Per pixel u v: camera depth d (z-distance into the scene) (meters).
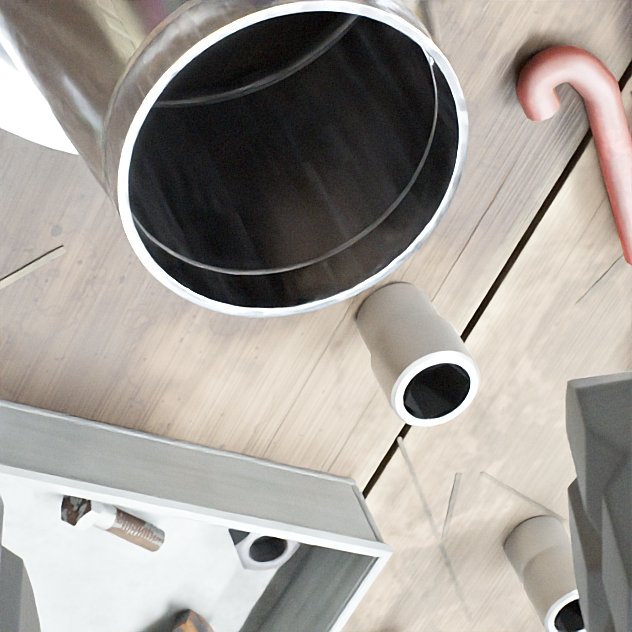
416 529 0.568
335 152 0.400
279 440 0.527
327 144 0.404
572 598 0.553
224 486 0.504
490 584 0.596
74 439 0.486
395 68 0.400
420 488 0.557
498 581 0.596
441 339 0.479
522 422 0.553
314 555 0.549
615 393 0.089
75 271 0.468
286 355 0.508
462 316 0.520
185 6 0.329
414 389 0.496
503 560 0.590
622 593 0.081
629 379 0.089
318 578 0.544
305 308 0.363
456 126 0.350
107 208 0.459
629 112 0.493
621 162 0.484
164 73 0.320
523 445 0.560
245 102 0.429
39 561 0.521
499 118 0.481
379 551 0.516
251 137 0.416
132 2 0.335
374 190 0.381
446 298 0.514
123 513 0.511
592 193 0.506
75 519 0.498
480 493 0.567
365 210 0.379
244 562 0.532
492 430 0.551
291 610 0.553
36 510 0.509
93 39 0.340
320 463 0.537
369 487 0.552
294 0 0.321
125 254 0.470
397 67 0.399
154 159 0.402
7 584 0.097
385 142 0.388
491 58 0.468
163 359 0.495
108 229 0.463
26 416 0.483
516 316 0.526
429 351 0.474
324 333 0.507
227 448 0.522
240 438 0.521
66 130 0.362
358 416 0.531
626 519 0.082
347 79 0.417
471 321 0.525
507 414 0.549
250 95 0.432
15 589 0.097
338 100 0.414
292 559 0.554
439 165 0.360
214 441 0.519
